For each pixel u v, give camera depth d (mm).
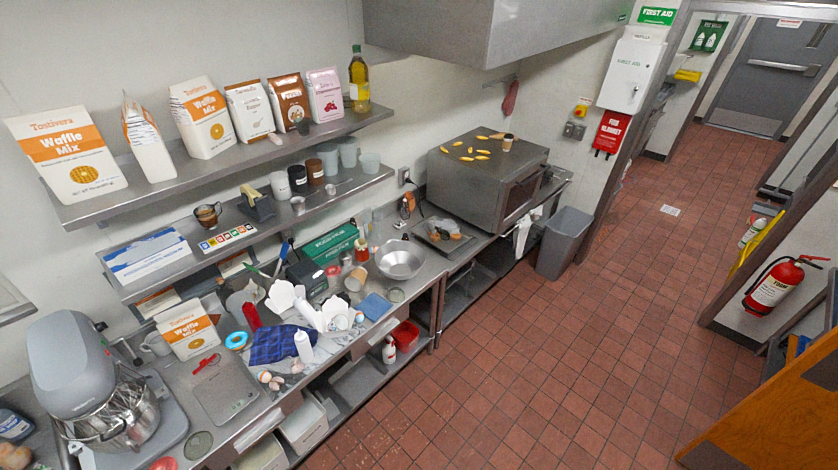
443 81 2295
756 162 4965
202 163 1256
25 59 992
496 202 2132
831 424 1424
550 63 2717
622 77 2321
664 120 4743
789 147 4022
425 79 2168
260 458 1787
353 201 2195
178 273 1281
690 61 4293
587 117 2705
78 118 999
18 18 952
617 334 2740
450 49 1424
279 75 1520
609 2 1878
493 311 2911
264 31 1400
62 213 1017
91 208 1037
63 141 980
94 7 1042
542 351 2622
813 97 5064
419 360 2562
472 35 1331
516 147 2377
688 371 2501
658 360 2567
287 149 1371
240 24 1330
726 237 3668
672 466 2040
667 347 2651
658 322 2829
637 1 2195
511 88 2850
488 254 3122
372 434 2171
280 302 1791
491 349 2634
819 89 4992
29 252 1187
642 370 2506
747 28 5209
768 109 5488
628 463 2052
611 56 2420
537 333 2745
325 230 2124
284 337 1637
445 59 1462
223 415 1350
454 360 2563
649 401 2334
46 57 1019
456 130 2646
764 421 1603
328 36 1599
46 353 1026
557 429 2196
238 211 1582
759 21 5088
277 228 1505
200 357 1574
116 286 1230
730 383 2432
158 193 1115
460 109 2564
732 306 2592
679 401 2334
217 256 1362
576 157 2904
